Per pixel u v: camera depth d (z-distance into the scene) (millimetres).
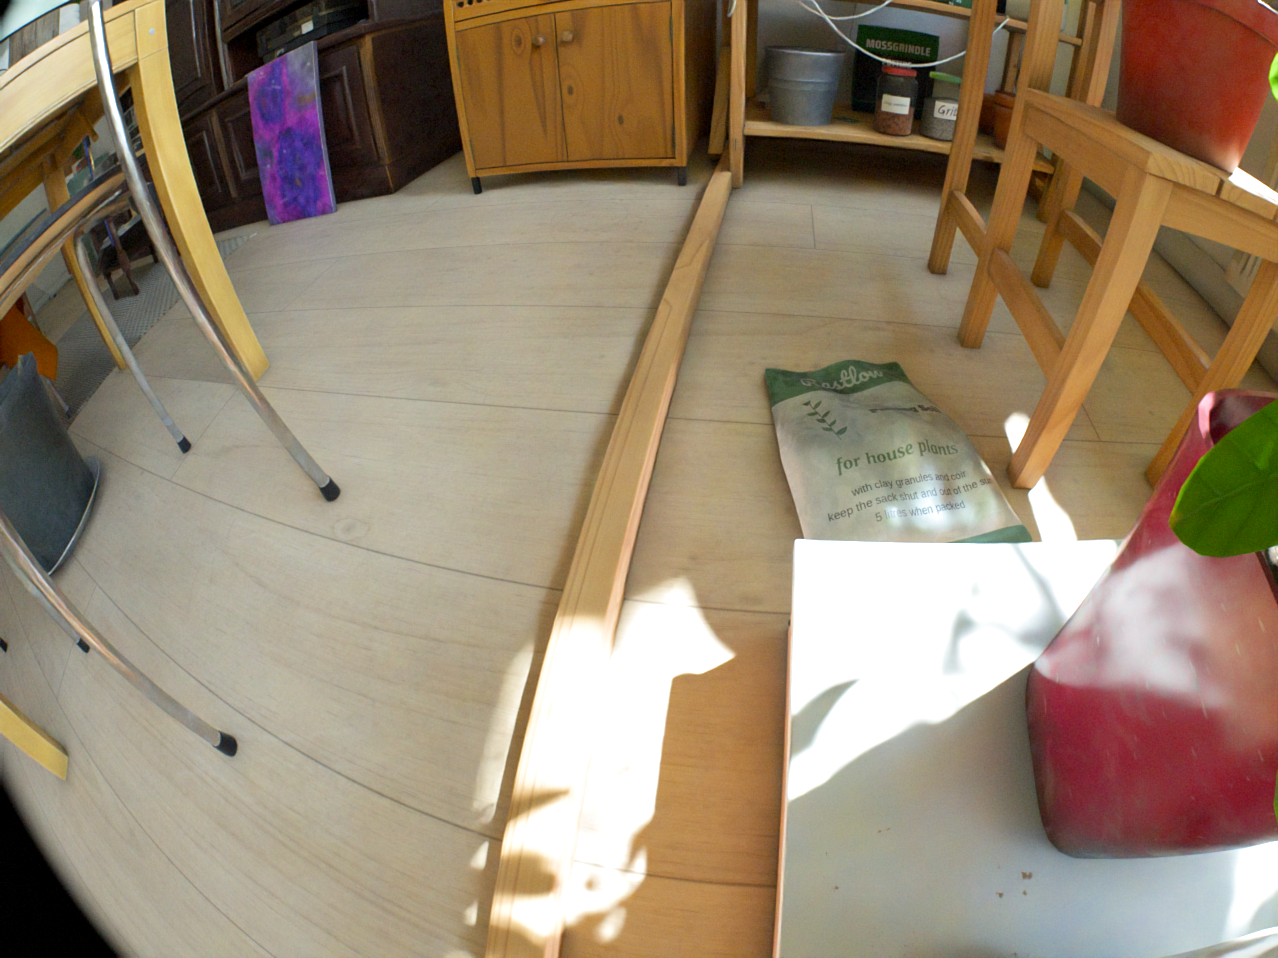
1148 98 353
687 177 1319
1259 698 88
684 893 271
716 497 557
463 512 522
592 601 413
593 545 455
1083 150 417
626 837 302
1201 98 306
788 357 742
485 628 426
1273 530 85
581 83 1080
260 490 506
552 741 320
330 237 1142
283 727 300
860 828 215
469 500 535
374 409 636
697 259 862
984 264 685
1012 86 1363
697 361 729
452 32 960
